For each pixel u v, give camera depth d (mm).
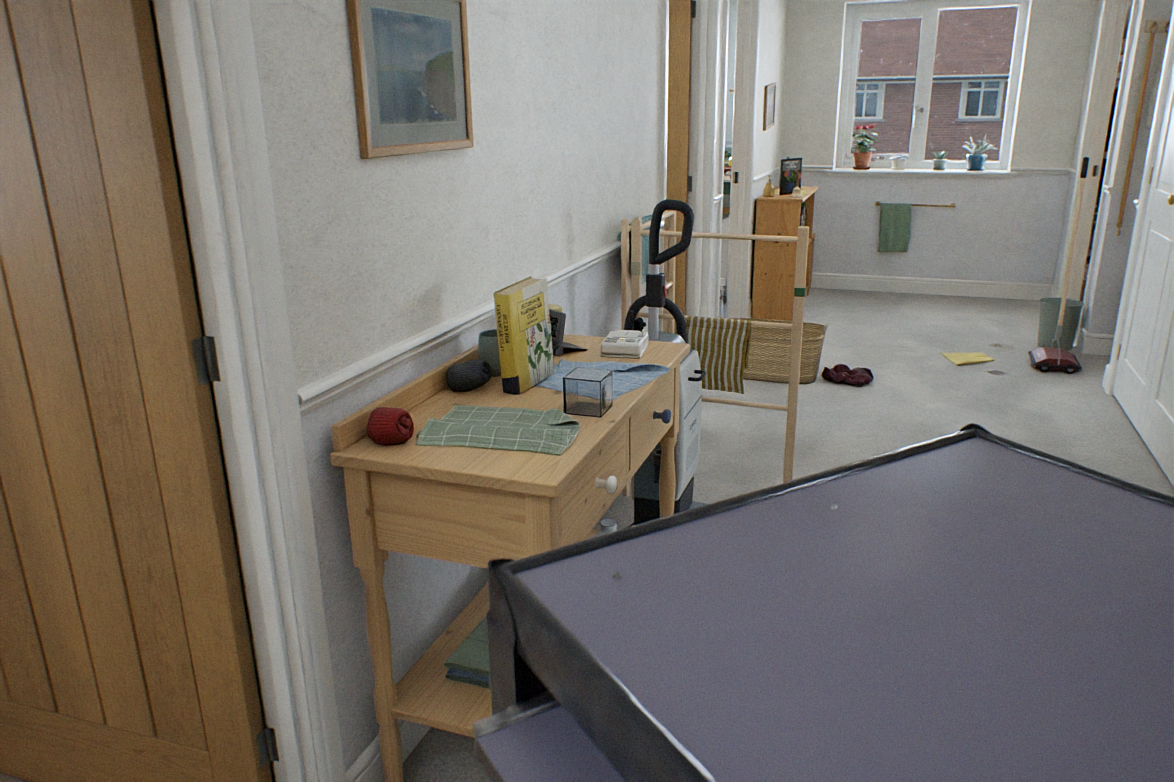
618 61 2896
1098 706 507
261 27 1332
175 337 1388
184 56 1259
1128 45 4575
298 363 1489
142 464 1495
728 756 473
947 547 689
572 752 604
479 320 2089
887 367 4749
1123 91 4637
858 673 540
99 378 1465
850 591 630
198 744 1675
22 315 1476
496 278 2182
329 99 1501
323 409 1566
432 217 1862
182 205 1481
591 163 2745
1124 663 545
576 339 2292
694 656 559
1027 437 3745
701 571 660
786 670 544
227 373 1412
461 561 1574
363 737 1796
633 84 3069
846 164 6600
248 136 1304
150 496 1513
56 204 1381
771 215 5613
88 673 1712
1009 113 6138
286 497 1475
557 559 678
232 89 1272
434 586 2026
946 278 6448
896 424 3914
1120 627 582
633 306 2884
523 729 627
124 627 1638
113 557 1589
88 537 1593
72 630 1687
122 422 1480
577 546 690
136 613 1616
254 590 1559
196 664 1607
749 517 744
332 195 1533
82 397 1491
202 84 1268
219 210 1322
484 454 1546
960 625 587
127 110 1286
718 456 3586
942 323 5665
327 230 1529
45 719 1800
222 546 1502
